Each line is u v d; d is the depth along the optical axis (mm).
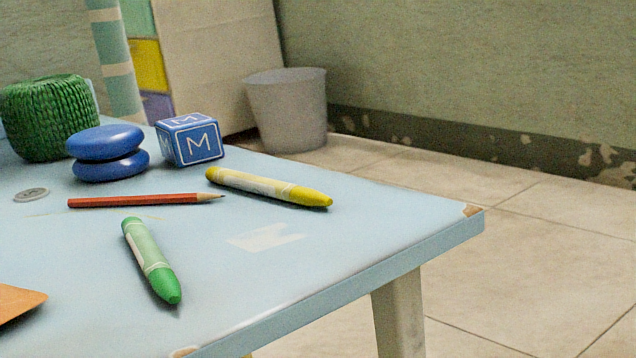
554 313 931
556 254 1105
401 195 371
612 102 1285
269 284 288
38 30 616
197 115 475
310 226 343
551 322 910
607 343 840
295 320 273
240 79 1888
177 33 1721
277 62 1956
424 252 319
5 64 604
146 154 463
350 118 1887
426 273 1097
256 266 306
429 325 944
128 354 242
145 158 458
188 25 1737
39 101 486
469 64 1512
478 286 1036
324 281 285
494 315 949
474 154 1611
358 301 1034
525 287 1014
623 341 839
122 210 392
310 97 1740
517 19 1368
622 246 1100
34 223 385
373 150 1766
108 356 242
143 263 300
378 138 1837
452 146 1653
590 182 1395
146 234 329
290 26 1911
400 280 360
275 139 1793
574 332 877
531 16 1340
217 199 394
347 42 1771
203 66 1800
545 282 1020
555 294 982
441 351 878
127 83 893
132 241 325
